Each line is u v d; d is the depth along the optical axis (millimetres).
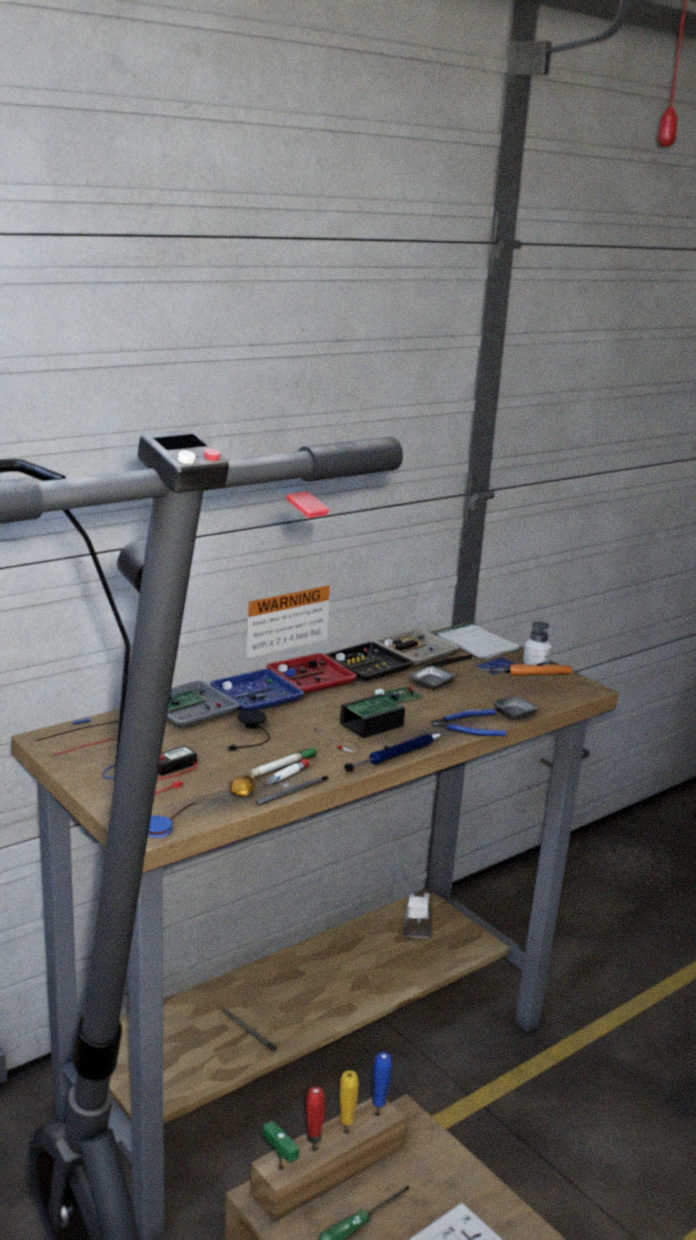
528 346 2513
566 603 2890
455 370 2401
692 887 3059
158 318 1939
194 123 1863
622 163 2512
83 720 1945
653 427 2885
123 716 1010
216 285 1987
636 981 2678
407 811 2770
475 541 2604
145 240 1877
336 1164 1899
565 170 2412
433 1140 2027
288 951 2423
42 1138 1427
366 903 2783
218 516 2148
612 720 3193
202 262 1955
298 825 2551
